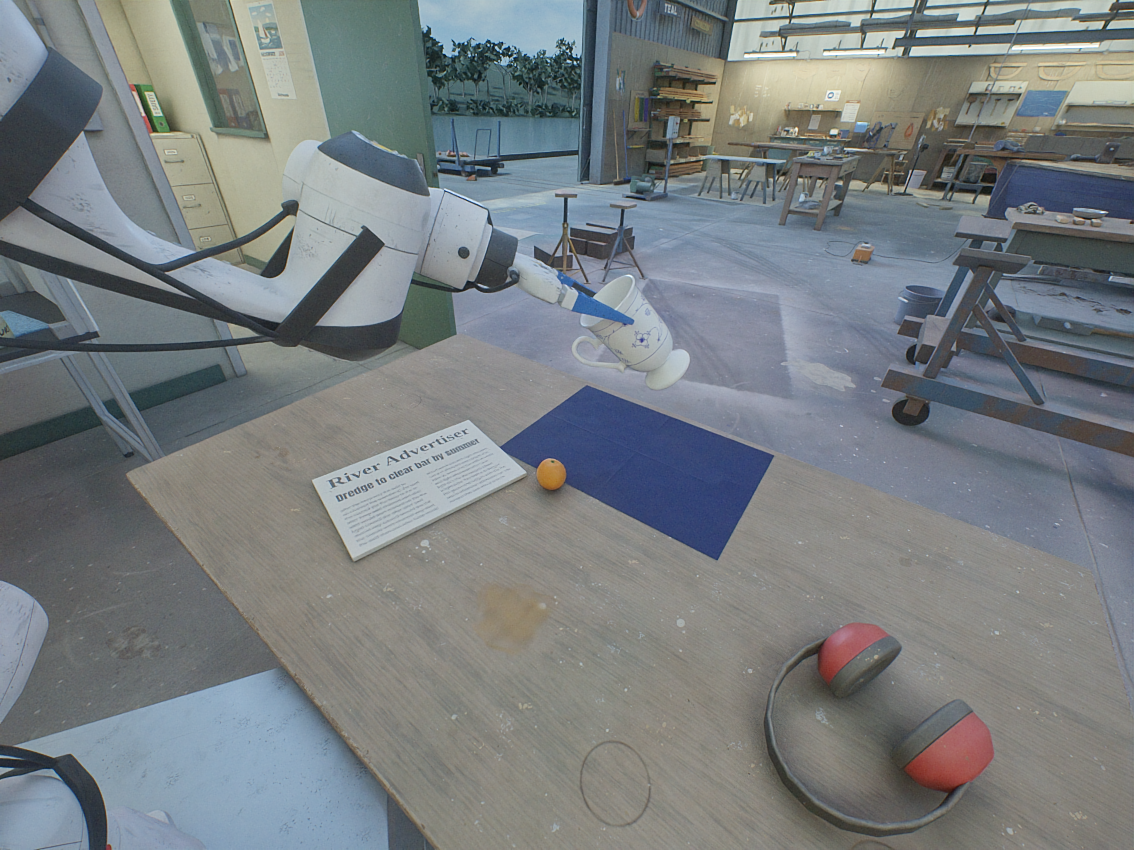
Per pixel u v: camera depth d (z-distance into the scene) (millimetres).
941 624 574
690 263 4635
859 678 464
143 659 1232
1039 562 659
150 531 1595
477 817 406
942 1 9417
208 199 3846
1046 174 4077
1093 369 2370
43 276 1182
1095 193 3816
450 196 459
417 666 514
